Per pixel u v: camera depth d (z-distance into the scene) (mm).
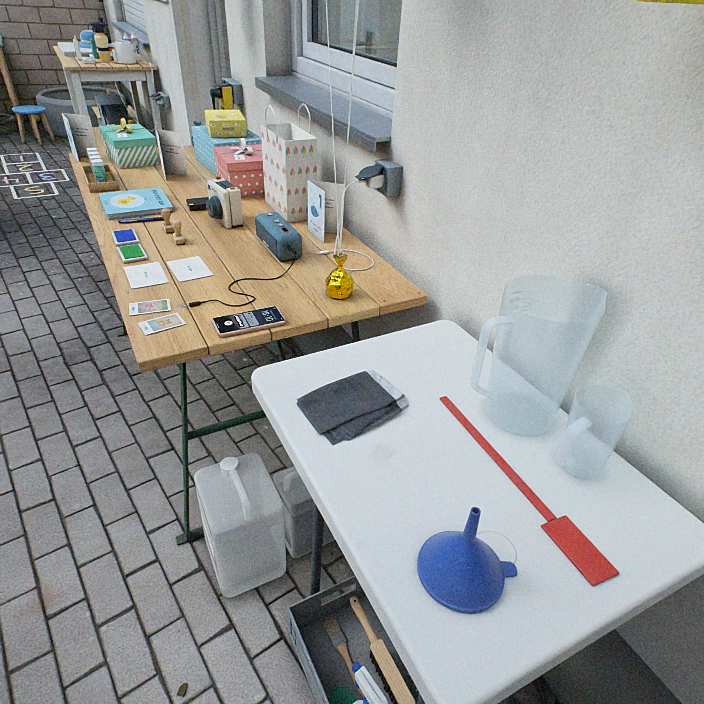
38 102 4936
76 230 3336
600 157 835
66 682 1267
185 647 1335
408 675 1276
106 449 1860
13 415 1978
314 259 1432
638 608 705
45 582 1460
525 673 621
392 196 1353
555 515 799
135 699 1242
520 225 1015
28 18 5002
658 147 753
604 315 895
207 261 1393
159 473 1778
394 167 1311
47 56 5200
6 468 1774
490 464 876
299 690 1267
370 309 1236
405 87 1237
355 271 1385
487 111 1024
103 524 1617
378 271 1391
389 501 805
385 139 1336
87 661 1304
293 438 904
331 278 1242
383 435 920
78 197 3793
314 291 1288
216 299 1236
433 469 861
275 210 1700
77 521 1618
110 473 1775
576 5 815
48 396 2069
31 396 2066
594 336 924
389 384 1011
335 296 1252
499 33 957
